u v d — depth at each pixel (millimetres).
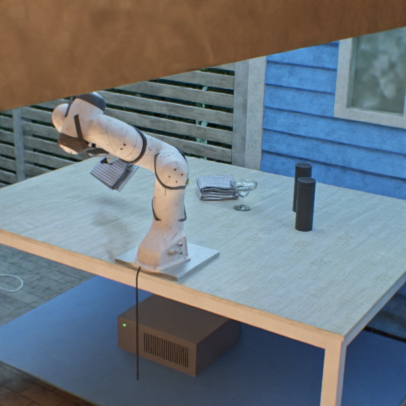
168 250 2526
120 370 3166
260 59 3685
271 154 3815
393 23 765
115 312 3657
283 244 2790
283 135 3742
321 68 3522
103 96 4389
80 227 2910
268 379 3125
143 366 3200
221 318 3291
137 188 3382
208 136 4011
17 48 368
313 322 2220
